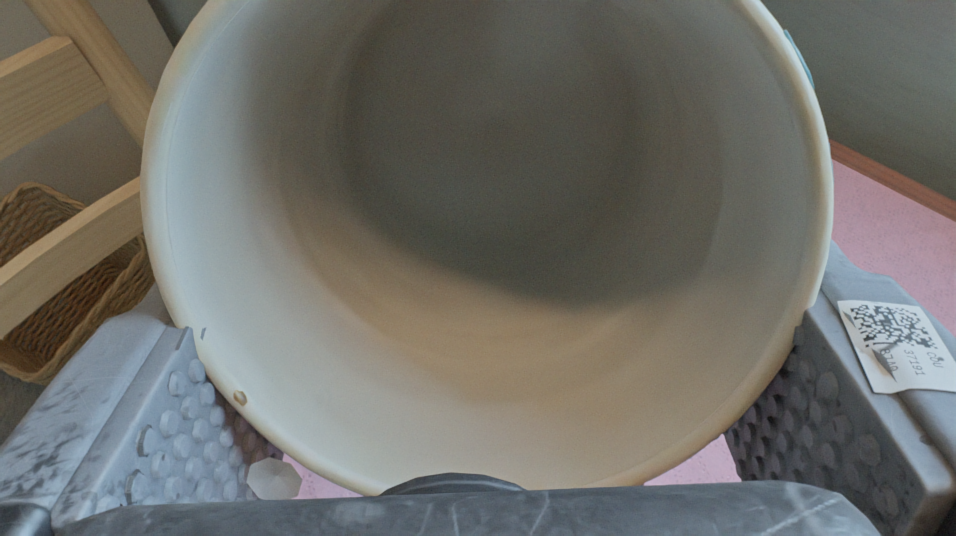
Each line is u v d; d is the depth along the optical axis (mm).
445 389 107
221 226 85
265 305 93
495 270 146
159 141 68
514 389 107
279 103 92
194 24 63
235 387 83
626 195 135
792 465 78
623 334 105
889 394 61
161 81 66
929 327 67
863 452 60
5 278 444
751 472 92
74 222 465
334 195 126
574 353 110
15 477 60
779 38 60
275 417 86
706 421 81
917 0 363
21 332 1062
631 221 128
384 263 132
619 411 94
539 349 115
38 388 1022
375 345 109
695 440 81
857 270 77
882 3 375
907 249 338
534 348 116
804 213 70
